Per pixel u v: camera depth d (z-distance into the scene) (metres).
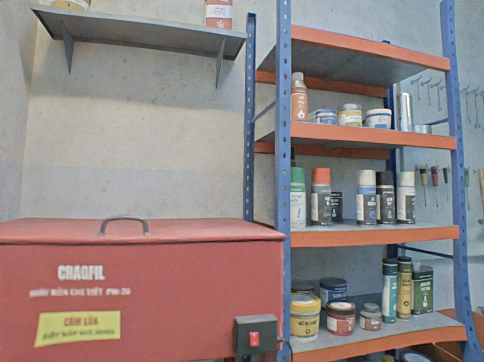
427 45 1.638
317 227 0.974
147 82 1.199
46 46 1.104
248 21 1.339
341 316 0.958
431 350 1.307
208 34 1.132
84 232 0.701
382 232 0.973
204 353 0.663
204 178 1.228
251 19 1.344
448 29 1.142
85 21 1.029
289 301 0.863
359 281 1.385
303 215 0.964
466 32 1.737
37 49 1.094
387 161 1.464
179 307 0.658
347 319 0.956
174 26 1.043
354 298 1.328
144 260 0.647
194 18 1.276
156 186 1.174
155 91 1.205
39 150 1.070
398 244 1.462
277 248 0.732
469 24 1.748
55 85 1.103
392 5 1.593
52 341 0.583
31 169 1.057
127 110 1.169
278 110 0.911
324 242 0.913
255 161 1.296
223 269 0.692
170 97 1.219
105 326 0.612
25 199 1.043
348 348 0.905
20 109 1.006
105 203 1.119
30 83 1.072
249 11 1.350
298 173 0.972
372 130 0.996
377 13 1.556
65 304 0.595
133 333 0.627
